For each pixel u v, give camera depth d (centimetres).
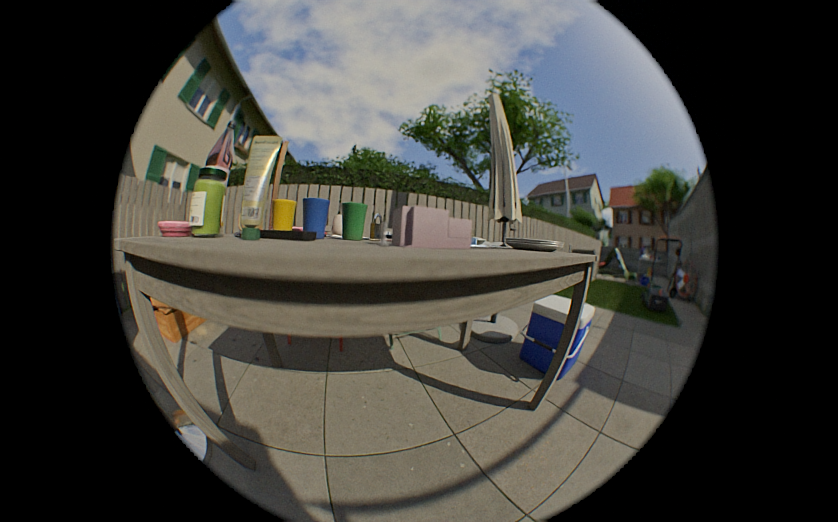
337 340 105.5
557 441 20.6
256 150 18.1
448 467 24.5
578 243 362.9
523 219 254.0
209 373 27.6
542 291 28.1
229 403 22.2
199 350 34.5
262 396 38.1
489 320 136.3
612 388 28.1
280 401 40.9
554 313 71.5
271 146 19.6
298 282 13.7
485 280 21.5
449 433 41.2
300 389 53.3
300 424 33.7
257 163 18.3
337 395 57.2
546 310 76.9
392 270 13.3
